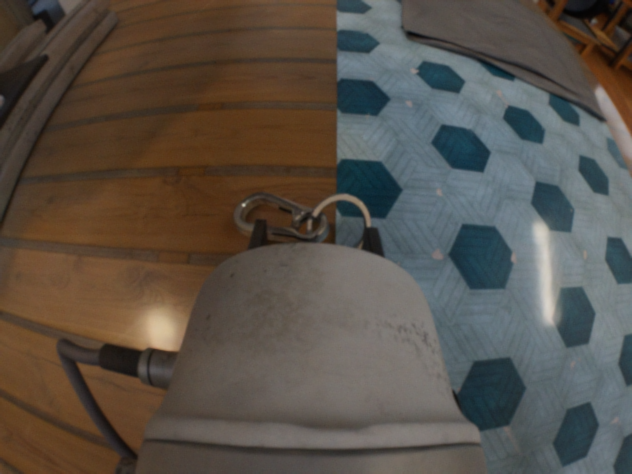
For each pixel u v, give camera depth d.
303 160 0.150
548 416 0.103
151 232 0.134
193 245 0.133
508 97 0.179
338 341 0.055
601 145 0.171
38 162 0.152
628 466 0.083
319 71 0.178
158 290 0.124
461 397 0.109
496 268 0.131
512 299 0.125
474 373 0.113
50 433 0.093
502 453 0.098
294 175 0.147
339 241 0.134
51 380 0.104
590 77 0.213
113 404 0.104
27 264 0.125
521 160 0.156
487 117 0.168
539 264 0.132
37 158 0.153
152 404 0.106
